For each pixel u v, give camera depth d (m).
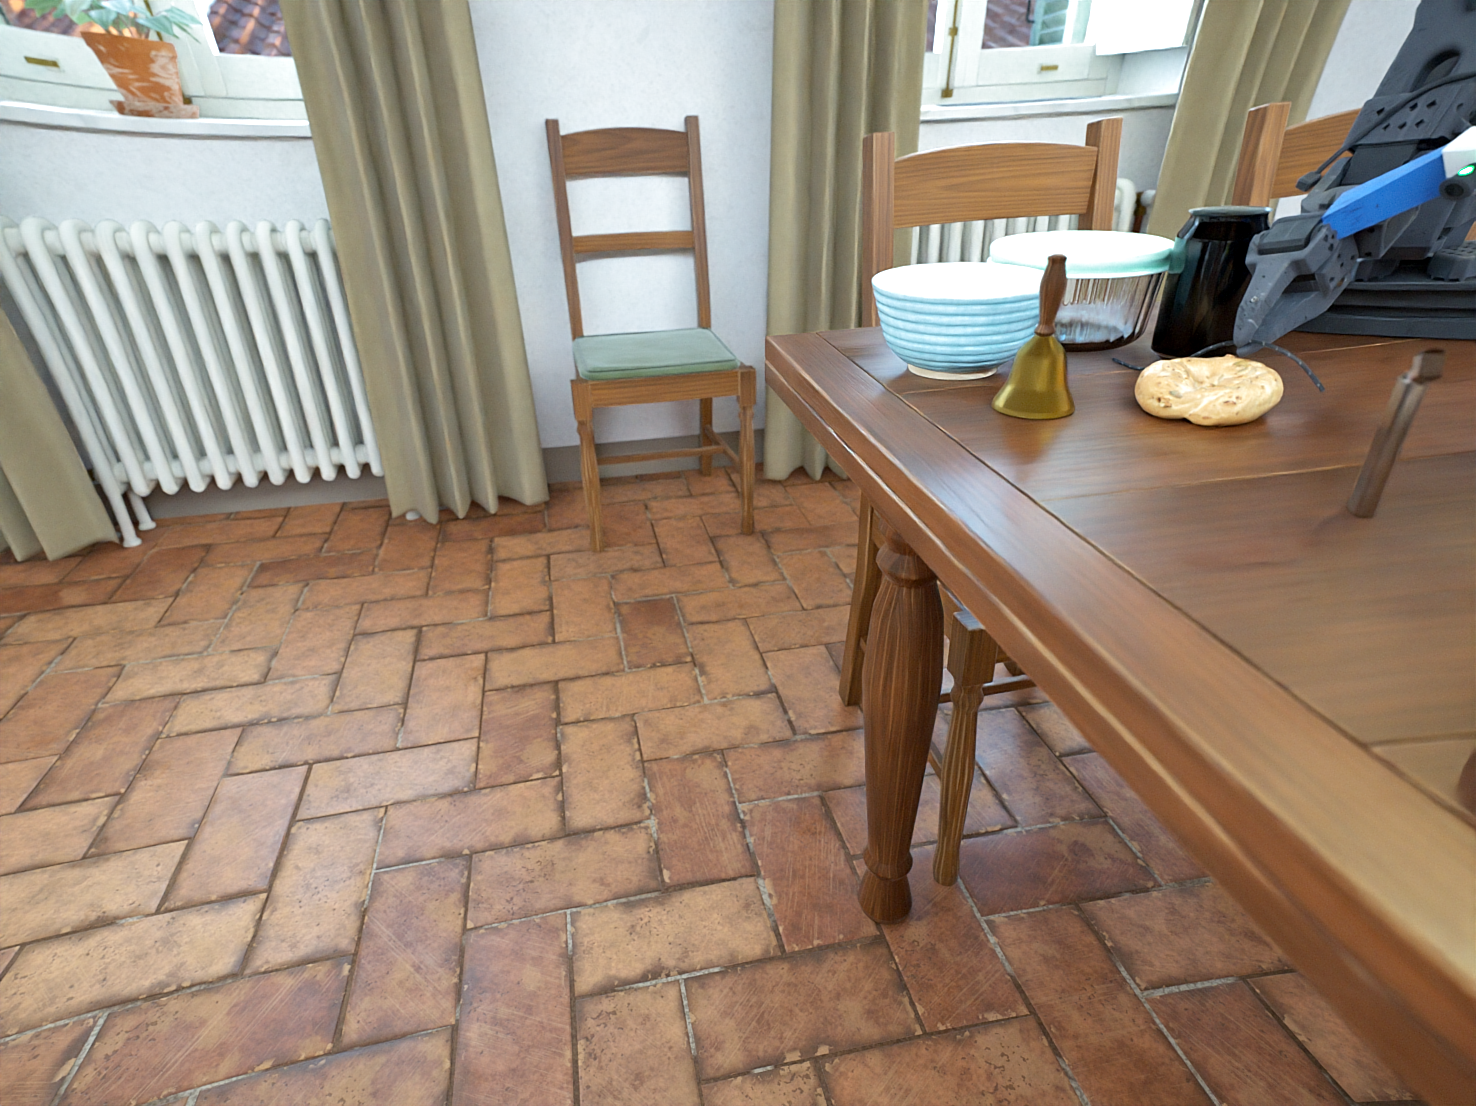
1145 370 0.663
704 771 1.451
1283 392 0.688
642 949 1.160
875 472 0.627
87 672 1.765
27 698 1.698
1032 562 0.458
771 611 1.894
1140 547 0.470
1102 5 2.537
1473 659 0.377
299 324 2.177
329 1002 1.113
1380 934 0.271
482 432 2.166
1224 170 2.243
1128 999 1.091
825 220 2.091
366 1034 1.074
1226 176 2.243
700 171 2.194
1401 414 0.468
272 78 2.230
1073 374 0.749
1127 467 0.567
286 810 1.407
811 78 2.044
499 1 2.020
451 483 2.209
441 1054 1.048
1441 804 0.306
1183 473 0.555
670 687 1.658
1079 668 0.402
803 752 1.487
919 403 0.694
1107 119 1.237
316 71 1.834
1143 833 1.321
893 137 1.172
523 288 2.304
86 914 1.254
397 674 1.724
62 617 1.954
